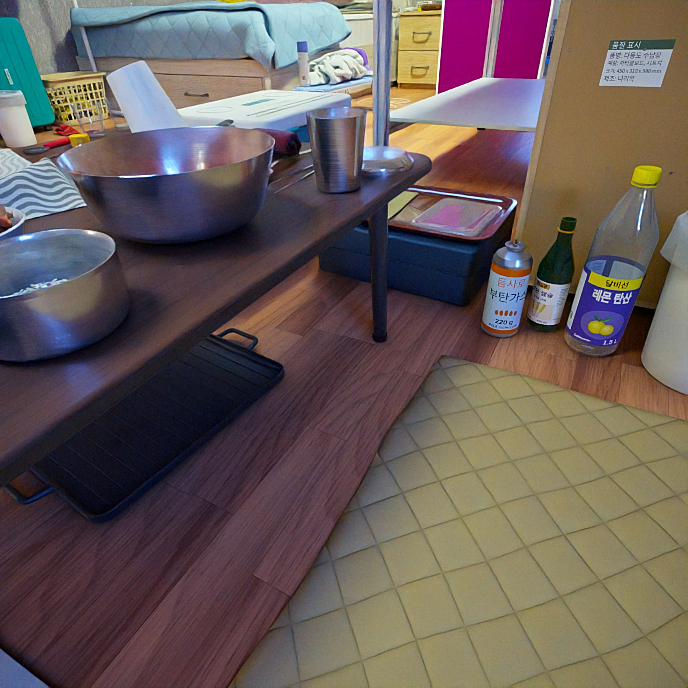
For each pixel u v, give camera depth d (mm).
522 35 2469
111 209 400
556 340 865
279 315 966
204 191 394
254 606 491
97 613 491
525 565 515
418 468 628
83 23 2736
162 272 404
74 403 268
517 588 495
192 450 658
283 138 683
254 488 613
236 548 545
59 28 2926
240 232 474
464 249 907
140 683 438
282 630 468
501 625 466
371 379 788
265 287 396
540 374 786
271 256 424
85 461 654
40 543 558
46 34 2872
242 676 437
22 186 530
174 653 457
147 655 457
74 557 542
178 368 821
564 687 423
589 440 660
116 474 633
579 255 895
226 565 528
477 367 801
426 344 867
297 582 510
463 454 645
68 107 2815
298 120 1032
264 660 447
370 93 3560
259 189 445
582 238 877
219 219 422
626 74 723
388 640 458
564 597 486
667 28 676
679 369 723
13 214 452
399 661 443
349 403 741
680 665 435
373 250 759
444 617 474
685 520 555
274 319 954
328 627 469
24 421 257
